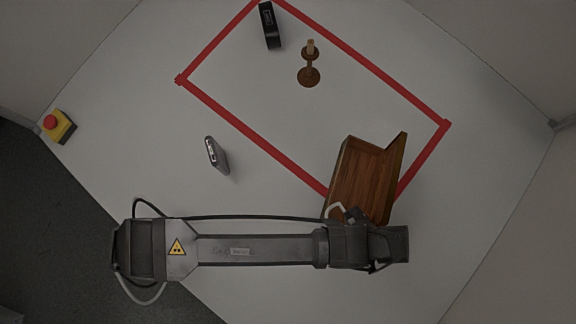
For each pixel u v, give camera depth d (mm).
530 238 726
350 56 971
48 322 1543
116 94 965
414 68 964
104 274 1585
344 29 986
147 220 485
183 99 958
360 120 941
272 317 862
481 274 829
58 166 1677
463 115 940
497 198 901
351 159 880
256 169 924
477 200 901
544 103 902
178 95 961
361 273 877
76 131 950
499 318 629
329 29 986
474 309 742
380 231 551
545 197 775
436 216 897
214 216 550
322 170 921
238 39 985
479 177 911
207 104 954
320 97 953
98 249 1605
